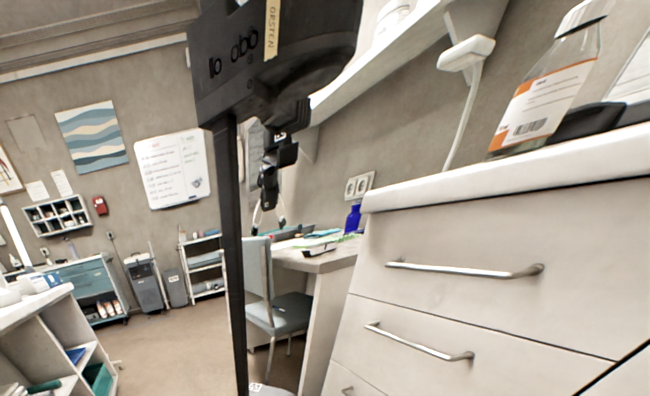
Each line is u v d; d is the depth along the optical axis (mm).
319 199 1201
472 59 444
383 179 864
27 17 1675
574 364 277
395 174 819
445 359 380
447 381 420
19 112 2055
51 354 972
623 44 407
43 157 2256
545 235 272
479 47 418
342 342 665
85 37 1864
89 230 2694
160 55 2004
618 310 240
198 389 1457
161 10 1832
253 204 1924
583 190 241
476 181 300
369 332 561
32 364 984
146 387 1611
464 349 381
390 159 822
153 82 2090
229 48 298
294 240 1133
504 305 321
